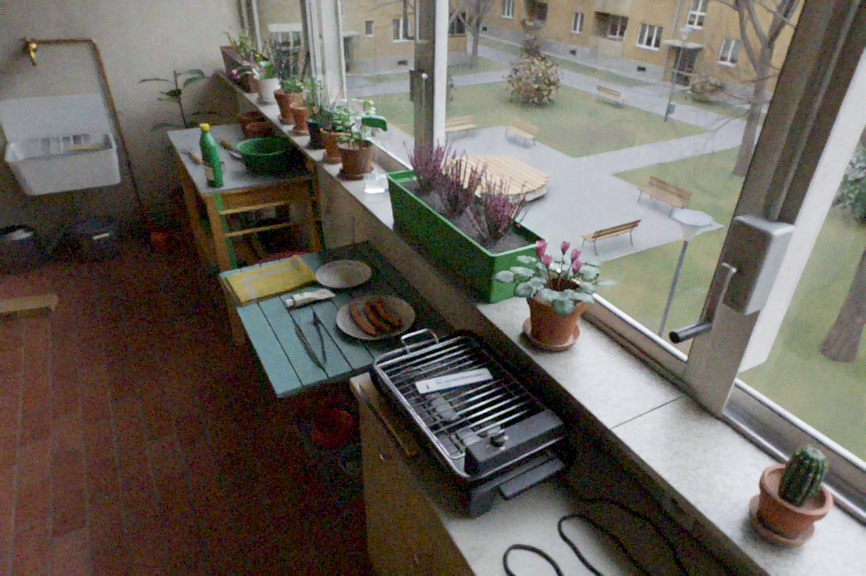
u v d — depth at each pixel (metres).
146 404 2.500
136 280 3.350
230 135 3.060
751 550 0.877
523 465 1.133
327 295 1.894
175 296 3.218
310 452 2.281
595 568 1.025
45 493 2.113
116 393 2.554
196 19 3.446
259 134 2.803
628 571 1.029
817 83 0.800
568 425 1.188
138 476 2.178
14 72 3.167
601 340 1.311
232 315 2.762
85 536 1.969
